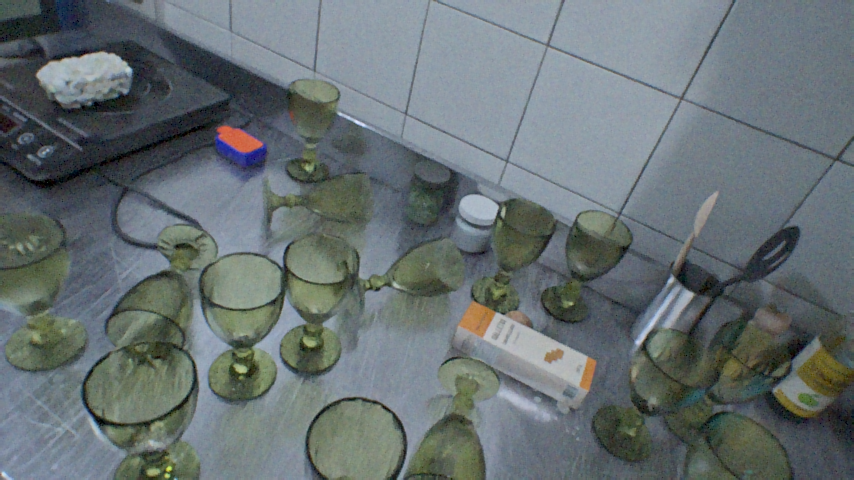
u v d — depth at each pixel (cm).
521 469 67.1
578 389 73.4
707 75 73.5
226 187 95.4
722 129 75.8
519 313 82.7
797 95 70.0
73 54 105.7
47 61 101.9
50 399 61.4
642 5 73.2
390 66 95.5
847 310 79.6
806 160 72.9
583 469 68.9
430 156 98.4
